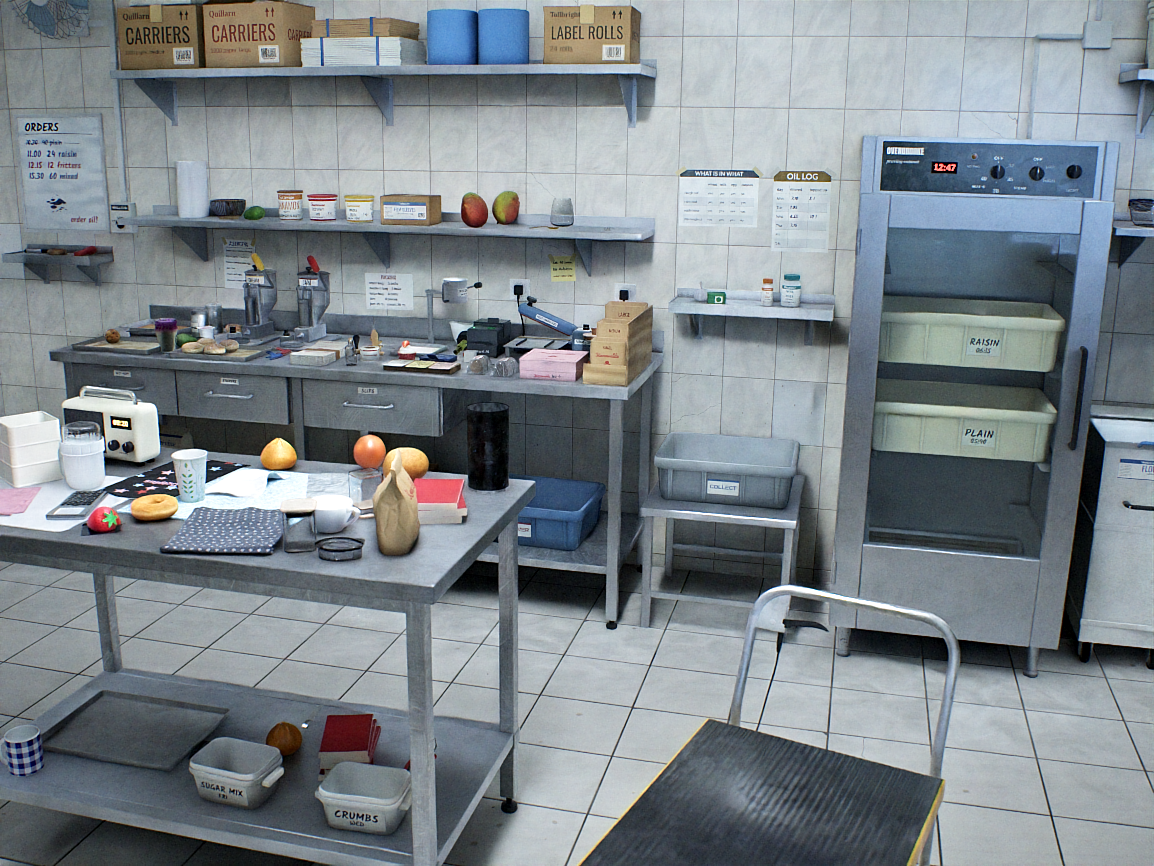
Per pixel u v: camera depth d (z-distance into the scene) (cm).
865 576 370.6
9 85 490.6
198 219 459.3
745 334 436.0
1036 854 279.3
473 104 440.8
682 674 374.5
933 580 365.2
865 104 404.7
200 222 453.0
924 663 383.3
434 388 400.3
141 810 253.2
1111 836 286.3
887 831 183.1
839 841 180.3
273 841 243.5
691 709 351.6
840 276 421.7
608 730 338.7
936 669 378.9
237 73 430.3
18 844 277.9
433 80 442.4
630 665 380.5
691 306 418.4
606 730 338.7
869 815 187.5
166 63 439.4
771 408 440.4
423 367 399.6
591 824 291.8
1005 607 361.3
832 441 437.5
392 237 462.7
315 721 293.9
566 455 466.7
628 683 368.0
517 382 389.6
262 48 427.2
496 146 442.6
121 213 486.5
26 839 280.0
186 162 461.5
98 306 506.2
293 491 267.1
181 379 425.7
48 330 516.2
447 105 443.7
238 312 486.2
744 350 437.6
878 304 348.6
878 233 343.4
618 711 349.9
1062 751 327.4
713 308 416.5
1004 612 361.8
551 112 433.9
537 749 327.6
